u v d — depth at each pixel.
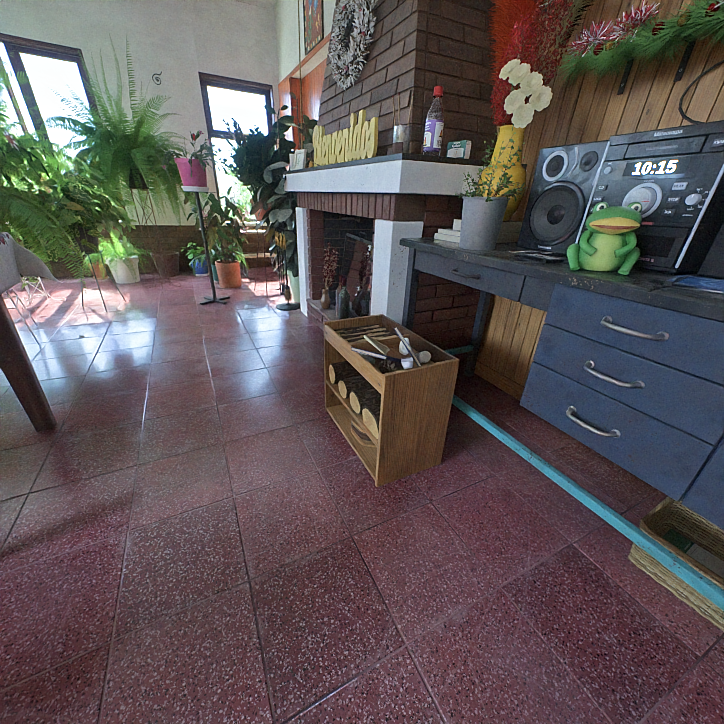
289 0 3.243
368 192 1.528
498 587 0.909
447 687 0.722
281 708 0.685
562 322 0.896
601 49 1.034
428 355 1.221
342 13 1.772
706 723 0.696
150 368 1.943
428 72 1.424
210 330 2.495
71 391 1.698
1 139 2.392
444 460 1.333
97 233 2.437
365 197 1.637
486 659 0.767
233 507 1.105
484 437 1.472
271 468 1.264
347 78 1.782
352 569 0.935
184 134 3.732
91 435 1.405
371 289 1.788
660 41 0.927
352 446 1.352
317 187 2.005
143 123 2.736
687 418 0.699
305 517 1.079
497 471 1.290
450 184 1.372
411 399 1.083
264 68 3.803
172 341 2.292
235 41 3.610
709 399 0.664
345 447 1.383
